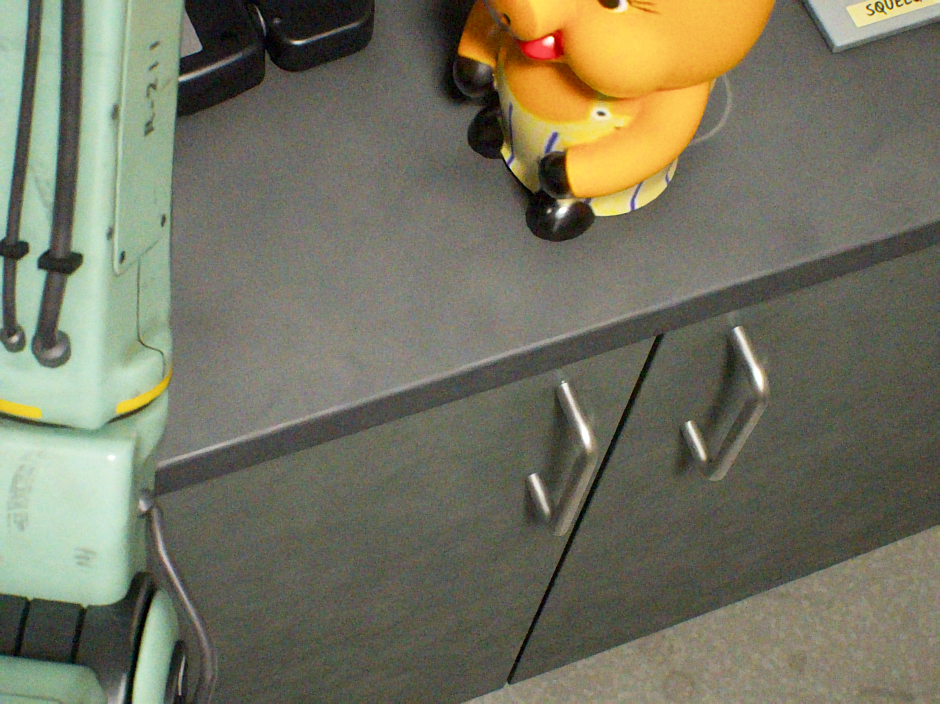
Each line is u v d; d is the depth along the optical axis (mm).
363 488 915
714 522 1248
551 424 937
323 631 1121
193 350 756
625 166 724
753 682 1593
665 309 789
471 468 950
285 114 808
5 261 561
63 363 573
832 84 845
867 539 1503
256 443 748
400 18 836
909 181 827
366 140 806
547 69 718
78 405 580
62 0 522
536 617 1311
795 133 831
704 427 1043
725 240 804
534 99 733
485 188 802
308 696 1255
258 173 794
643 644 1598
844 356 1025
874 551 1657
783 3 862
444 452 913
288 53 800
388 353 764
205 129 801
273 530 920
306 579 1014
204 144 797
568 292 785
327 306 771
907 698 1600
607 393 927
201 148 796
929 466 1354
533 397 891
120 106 549
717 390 991
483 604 1208
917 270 942
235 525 893
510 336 773
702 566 1354
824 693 1595
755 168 821
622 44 656
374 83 819
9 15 535
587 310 782
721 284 795
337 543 977
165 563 618
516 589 1205
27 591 600
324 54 808
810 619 1623
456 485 966
